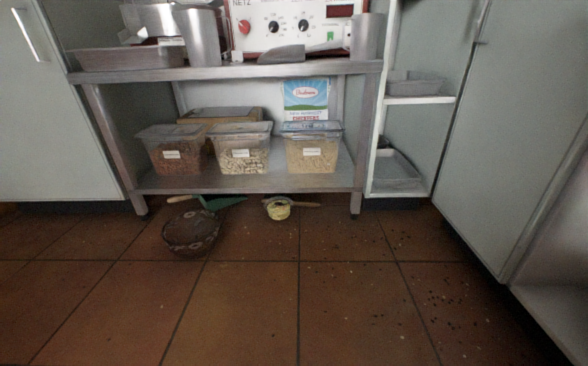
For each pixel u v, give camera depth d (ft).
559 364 1.752
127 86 3.442
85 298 2.484
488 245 2.112
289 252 2.907
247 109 4.321
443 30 2.780
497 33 1.979
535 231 1.721
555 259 1.793
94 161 3.085
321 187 3.164
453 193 2.594
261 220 3.463
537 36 1.644
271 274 2.639
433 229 3.156
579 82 1.399
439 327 2.086
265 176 3.486
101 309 2.360
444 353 1.913
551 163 1.564
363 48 2.346
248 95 4.706
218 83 4.622
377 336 2.042
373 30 2.273
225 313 2.274
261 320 2.201
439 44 2.865
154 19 2.838
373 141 2.829
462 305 2.248
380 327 2.105
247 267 2.737
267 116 4.890
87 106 2.806
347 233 3.155
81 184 3.267
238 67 2.414
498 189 1.994
